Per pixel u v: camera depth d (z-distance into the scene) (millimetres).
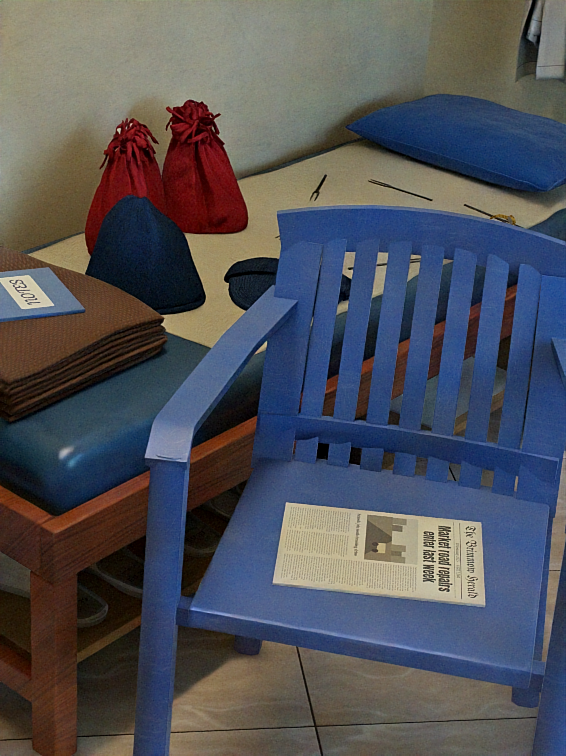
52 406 2247
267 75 3254
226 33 3106
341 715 2427
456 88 3676
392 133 3306
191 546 2566
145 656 1965
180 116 2839
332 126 3501
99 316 2343
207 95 3126
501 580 2037
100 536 2172
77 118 2862
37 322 2302
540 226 3033
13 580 2437
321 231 2181
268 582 1999
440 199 3130
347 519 2140
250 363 2416
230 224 2879
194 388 1979
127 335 2346
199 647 2560
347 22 3409
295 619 1930
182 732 2370
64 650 2199
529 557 2090
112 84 2903
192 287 2570
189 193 2852
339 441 2266
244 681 2488
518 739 2403
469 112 3319
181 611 1947
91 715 2390
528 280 2145
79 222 2962
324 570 2024
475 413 2214
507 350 3373
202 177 2858
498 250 2145
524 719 2447
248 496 2186
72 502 2159
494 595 2005
